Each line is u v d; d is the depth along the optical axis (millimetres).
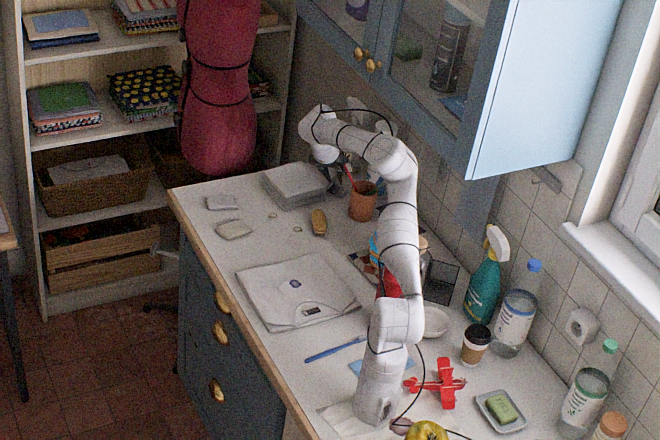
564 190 1984
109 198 3090
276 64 3139
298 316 2181
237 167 2710
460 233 2403
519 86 1714
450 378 2008
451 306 2285
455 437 1941
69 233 3326
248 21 2419
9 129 3051
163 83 3010
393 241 1870
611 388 1961
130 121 2952
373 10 1998
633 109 1806
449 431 1947
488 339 2054
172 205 2501
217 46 2444
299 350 2096
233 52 2472
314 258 2339
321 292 2251
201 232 2394
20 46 2542
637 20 1685
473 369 2116
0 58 2868
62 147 3150
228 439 2668
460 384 2010
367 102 2730
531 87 1733
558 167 1987
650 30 1674
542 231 2085
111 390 3056
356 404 1940
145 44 2751
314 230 2454
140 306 3403
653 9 1640
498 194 2214
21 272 3446
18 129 2835
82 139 2855
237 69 2536
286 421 2172
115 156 3215
